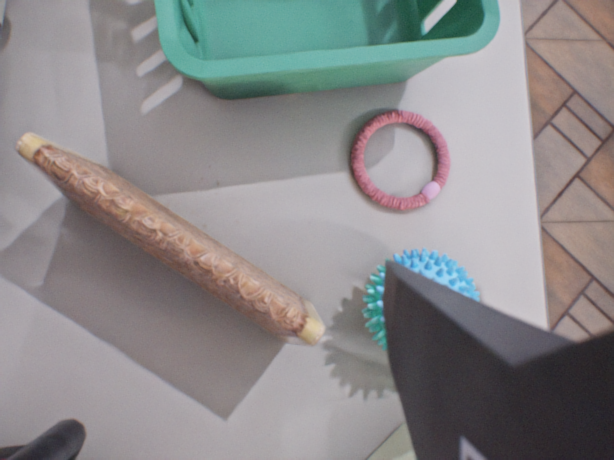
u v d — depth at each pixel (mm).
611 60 1412
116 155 325
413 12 345
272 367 321
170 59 250
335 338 328
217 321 320
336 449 320
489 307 78
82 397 305
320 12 351
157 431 308
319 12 351
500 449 58
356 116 348
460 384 69
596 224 1347
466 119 358
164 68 335
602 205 1356
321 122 345
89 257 315
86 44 331
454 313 74
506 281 348
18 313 306
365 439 323
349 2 355
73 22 331
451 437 72
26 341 305
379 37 354
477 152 357
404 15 354
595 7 1426
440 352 76
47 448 196
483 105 361
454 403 71
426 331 81
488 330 67
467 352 67
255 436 315
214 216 328
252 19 344
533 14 1398
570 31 1407
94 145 324
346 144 345
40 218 314
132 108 330
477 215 351
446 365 73
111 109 328
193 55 289
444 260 297
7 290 307
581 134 1373
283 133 340
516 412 55
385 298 109
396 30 357
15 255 310
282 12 347
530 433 52
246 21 343
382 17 356
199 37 321
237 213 330
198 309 320
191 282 321
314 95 346
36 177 317
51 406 302
